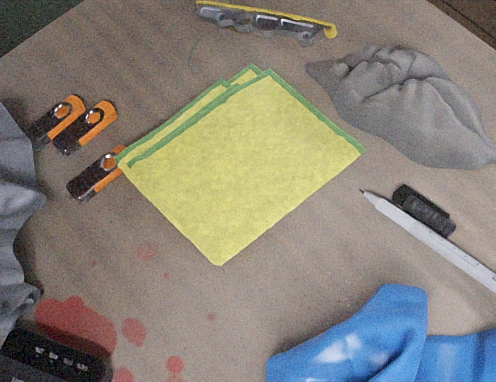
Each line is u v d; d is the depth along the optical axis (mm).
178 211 548
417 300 477
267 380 474
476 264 533
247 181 560
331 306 531
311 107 594
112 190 567
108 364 510
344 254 547
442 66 619
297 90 607
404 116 555
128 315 525
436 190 570
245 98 591
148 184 557
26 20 1000
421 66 561
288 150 571
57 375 485
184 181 559
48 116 584
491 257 549
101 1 652
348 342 464
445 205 565
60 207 561
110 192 566
